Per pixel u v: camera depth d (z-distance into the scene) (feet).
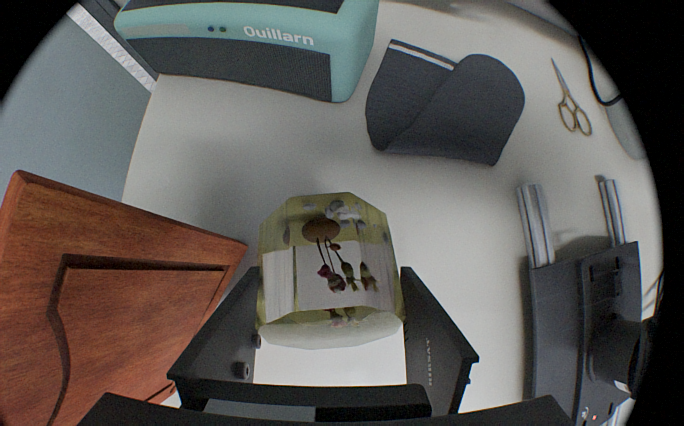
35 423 0.235
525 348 0.751
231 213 0.823
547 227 0.692
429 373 0.277
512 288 0.761
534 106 0.764
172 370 0.196
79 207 0.225
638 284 0.631
